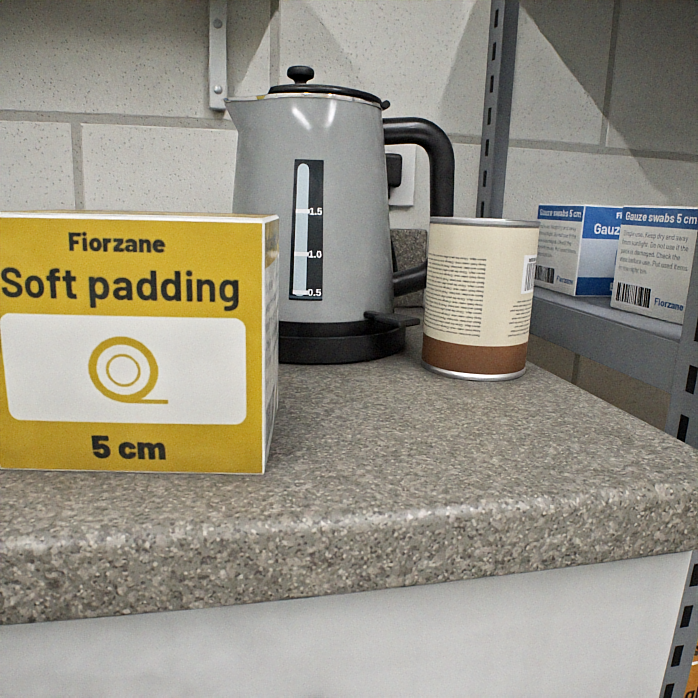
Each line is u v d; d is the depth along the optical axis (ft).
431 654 1.003
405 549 0.842
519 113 2.497
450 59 2.382
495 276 1.412
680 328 1.590
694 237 1.581
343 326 1.598
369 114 1.577
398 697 1.011
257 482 0.901
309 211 1.532
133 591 0.768
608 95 2.569
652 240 1.725
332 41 2.270
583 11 2.449
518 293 1.442
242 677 0.933
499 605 1.009
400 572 0.850
